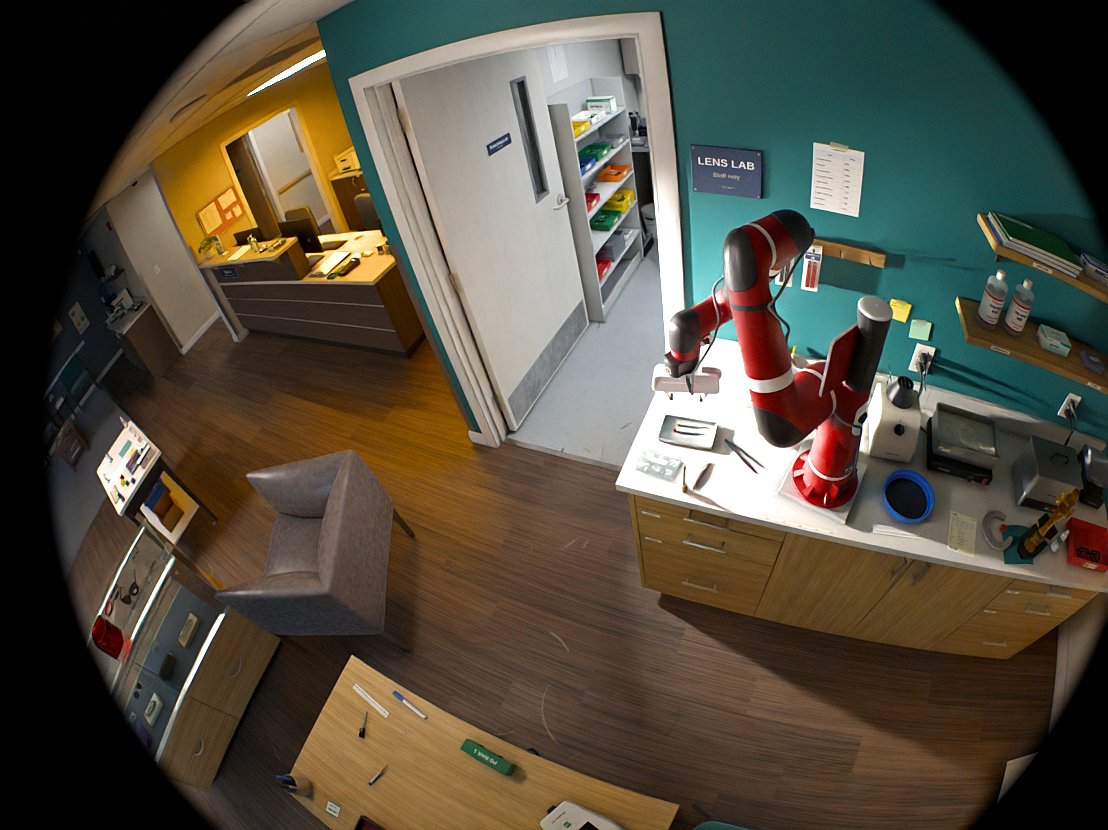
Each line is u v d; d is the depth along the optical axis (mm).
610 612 2147
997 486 1217
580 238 3010
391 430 3102
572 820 954
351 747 1157
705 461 1486
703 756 1651
